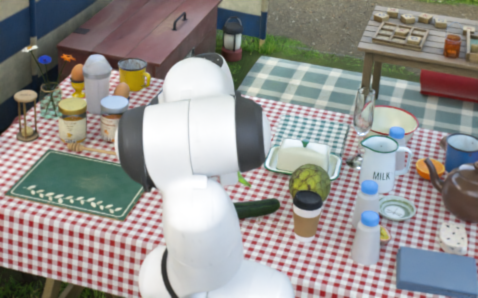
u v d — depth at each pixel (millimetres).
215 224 1184
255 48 4681
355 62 4609
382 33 3750
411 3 5481
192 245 1195
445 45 3717
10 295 2795
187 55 3905
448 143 2219
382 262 1888
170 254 1257
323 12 5256
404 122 2412
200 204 1182
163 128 1191
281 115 2482
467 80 4168
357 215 1989
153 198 2066
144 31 3794
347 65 4569
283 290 1361
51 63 3935
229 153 1187
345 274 1844
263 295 1349
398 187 2167
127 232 1938
